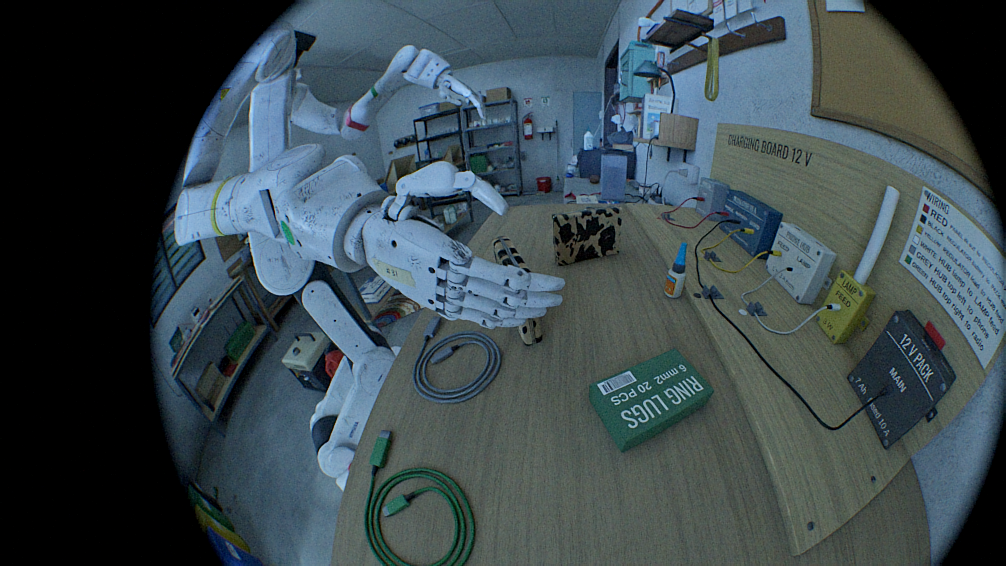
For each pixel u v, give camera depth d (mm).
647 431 191
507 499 168
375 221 146
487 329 314
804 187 318
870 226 198
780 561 106
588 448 204
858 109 140
